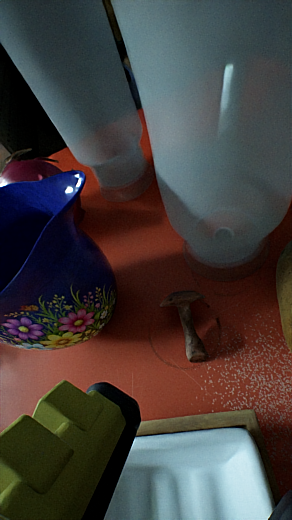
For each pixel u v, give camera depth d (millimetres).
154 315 205
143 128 361
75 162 371
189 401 165
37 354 220
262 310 180
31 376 211
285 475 133
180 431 128
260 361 164
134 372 186
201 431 116
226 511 117
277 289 154
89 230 283
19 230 183
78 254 142
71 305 138
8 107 560
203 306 196
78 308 143
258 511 99
